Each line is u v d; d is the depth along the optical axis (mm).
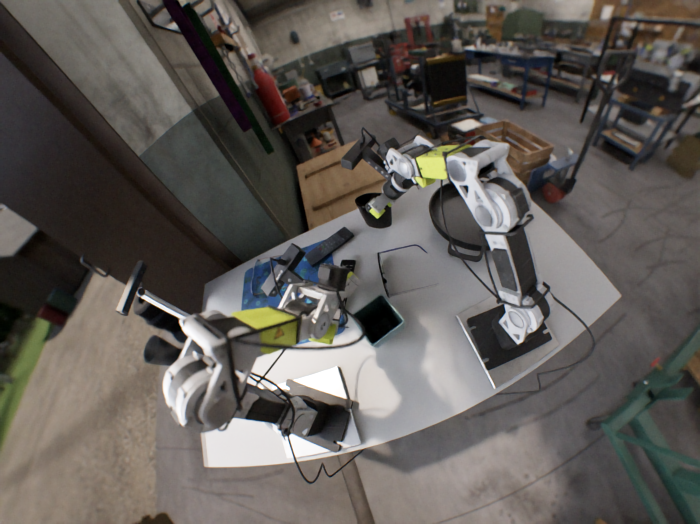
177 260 807
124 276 836
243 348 202
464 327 454
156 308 1538
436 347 460
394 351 485
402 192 512
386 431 388
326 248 695
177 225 671
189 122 423
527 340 355
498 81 2748
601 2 1679
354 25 3669
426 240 629
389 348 492
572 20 2440
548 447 653
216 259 860
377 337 508
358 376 475
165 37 306
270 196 851
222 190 613
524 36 2458
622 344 727
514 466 669
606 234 1093
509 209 236
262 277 739
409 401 412
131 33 211
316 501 819
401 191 508
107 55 216
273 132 1444
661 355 576
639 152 1100
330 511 772
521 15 2298
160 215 604
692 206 808
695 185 858
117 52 223
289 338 282
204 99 481
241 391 204
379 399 432
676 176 997
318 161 1518
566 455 590
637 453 424
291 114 1737
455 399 384
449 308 500
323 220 1114
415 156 355
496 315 406
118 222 574
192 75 427
